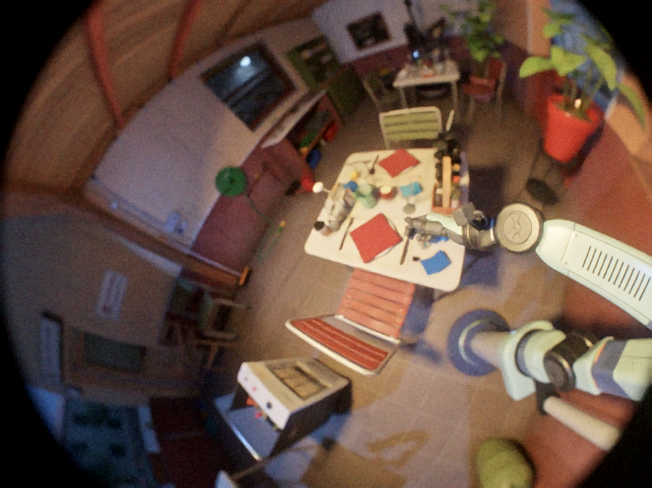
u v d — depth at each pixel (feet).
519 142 3.960
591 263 0.215
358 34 7.314
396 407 3.026
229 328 6.963
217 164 6.074
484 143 4.762
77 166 1.474
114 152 2.634
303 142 9.069
